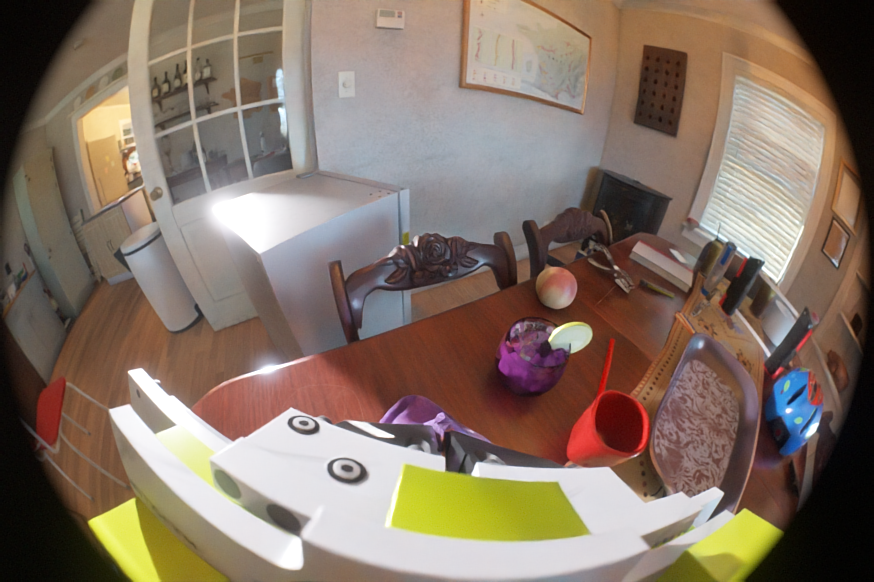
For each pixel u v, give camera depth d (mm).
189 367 990
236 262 694
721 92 689
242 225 515
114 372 745
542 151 1519
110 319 1060
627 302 479
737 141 807
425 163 1208
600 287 522
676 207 1389
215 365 1046
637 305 471
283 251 459
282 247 454
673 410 252
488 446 83
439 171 1270
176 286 1101
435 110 1067
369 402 305
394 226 729
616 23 1084
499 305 469
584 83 1313
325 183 765
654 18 809
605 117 1622
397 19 716
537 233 595
